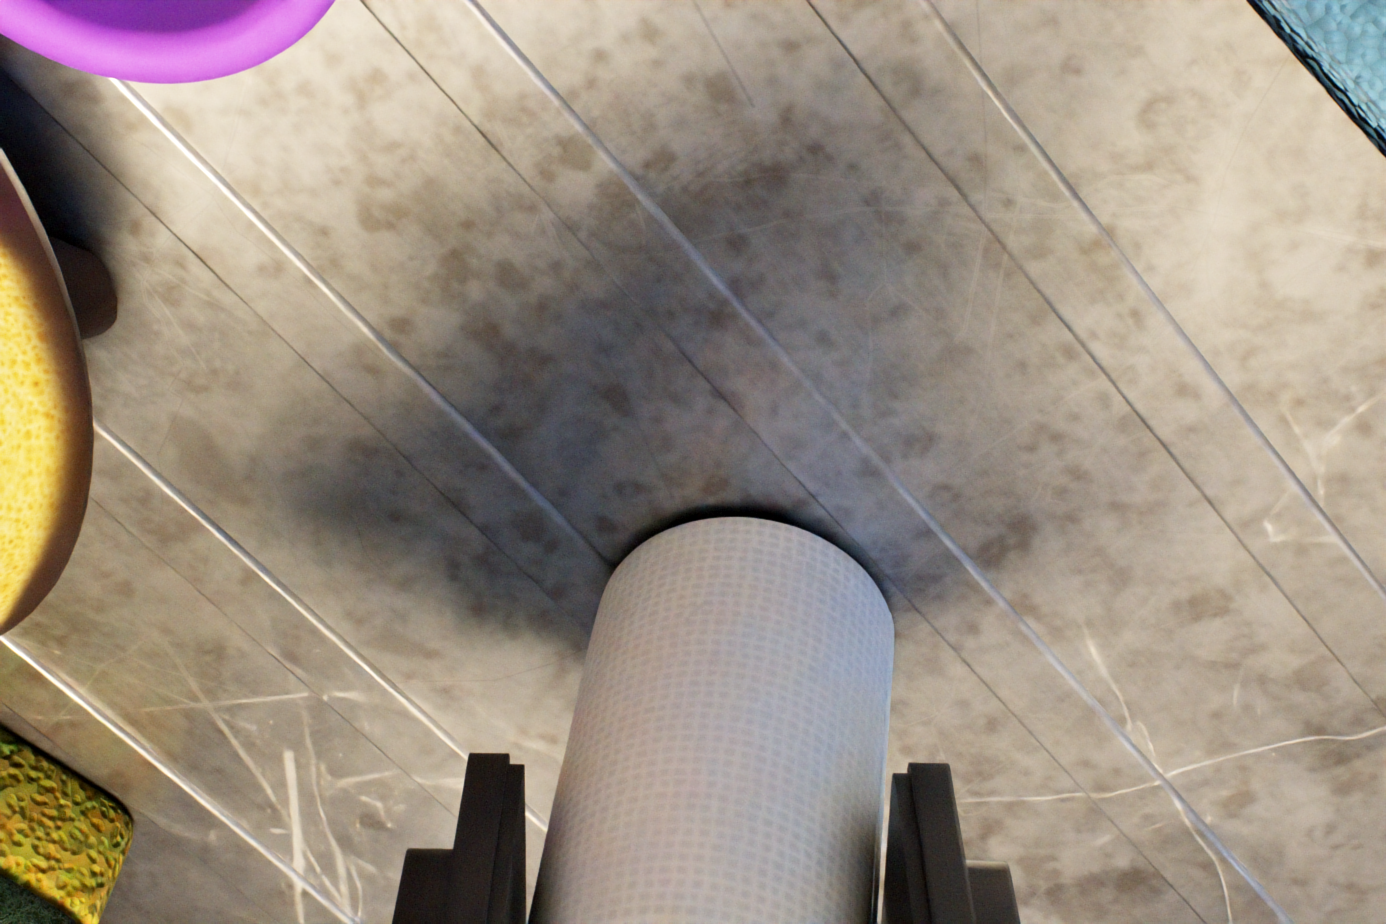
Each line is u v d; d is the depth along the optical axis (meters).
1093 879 0.359
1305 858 0.350
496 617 0.338
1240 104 0.270
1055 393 0.300
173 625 0.347
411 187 0.291
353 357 0.309
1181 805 0.345
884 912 0.294
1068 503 0.311
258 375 0.314
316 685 0.350
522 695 0.348
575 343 0.304
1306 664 0.325
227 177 0.294
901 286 0.292
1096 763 0.341
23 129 0.293
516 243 0.295
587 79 0.278
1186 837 0.349
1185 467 0.304
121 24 0.267
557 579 0.330
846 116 0.277
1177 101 0.271
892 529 0.317
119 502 0.331
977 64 0.270
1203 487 0.305
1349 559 0.310
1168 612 0.322
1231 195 0.278
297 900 0.384
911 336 0.297
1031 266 0.286
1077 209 0.280
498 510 0.323
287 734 0.360
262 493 0.328
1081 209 0.280
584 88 0.279
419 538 0.330
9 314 0.252
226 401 0.318
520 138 0.283
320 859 0.378
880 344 0.298
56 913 0.353
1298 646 0.323
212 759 0.366
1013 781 0.347
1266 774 0.340
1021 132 0.275
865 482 0.312
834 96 0.276
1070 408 0.301
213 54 0.263
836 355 0.300
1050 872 0.359
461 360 0.308
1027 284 0.290
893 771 0.349
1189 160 0.276
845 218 0.286
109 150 0.292
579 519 0.324
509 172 0.288
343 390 0.312
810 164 0.282
